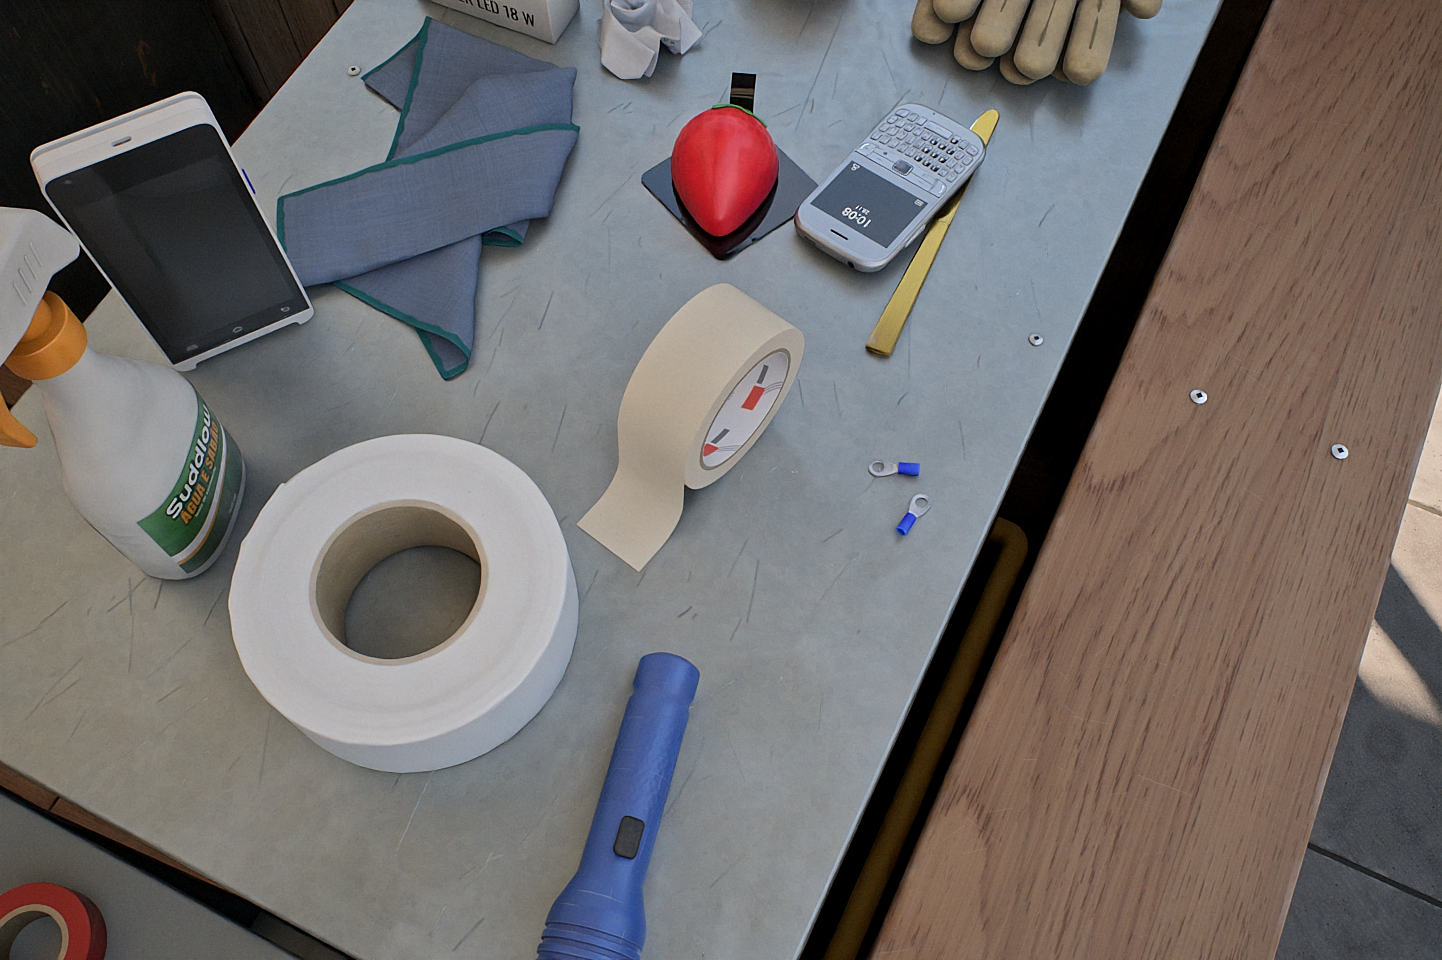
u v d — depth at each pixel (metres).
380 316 0.740
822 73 0.820
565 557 0.617
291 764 0.626
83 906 0.655
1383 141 0.770
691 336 0.621
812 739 0.632
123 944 0.665
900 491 0.691
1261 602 0.642
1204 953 0.569
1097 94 0.812
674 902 0.598
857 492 0.691
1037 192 0.778
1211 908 0.578
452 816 0.616
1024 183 0.781
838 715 0.637
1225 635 0.634
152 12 1.681
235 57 1.901
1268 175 0.759
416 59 0.811
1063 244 0.762
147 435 0.591
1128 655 0.630
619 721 0.636
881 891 0.827
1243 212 0.747
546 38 0.827
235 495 0.674
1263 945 0.571
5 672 0.647
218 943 0.665
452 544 0.666
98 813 0.616
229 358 0.727
